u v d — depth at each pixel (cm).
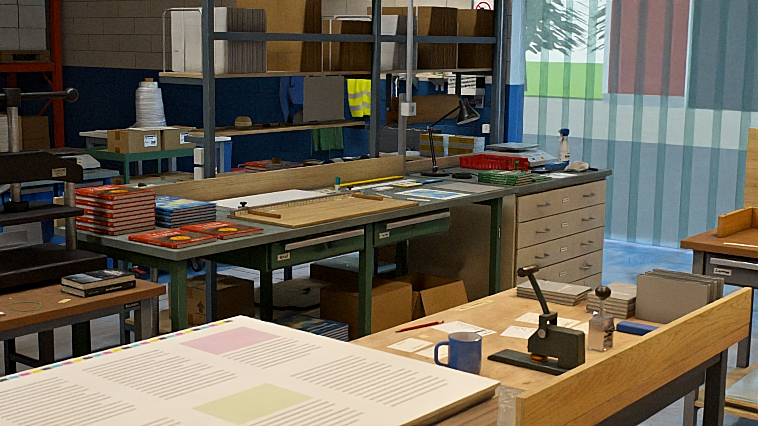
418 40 618.8
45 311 344.1
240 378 194.4
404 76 975.4
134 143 706.8
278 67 564.2
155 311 487.5
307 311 575.9
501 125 936.2
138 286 380.2
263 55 526.8
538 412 205.1
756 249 412.2
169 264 393.6
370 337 275.7
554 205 602.1
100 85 1298.3
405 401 183.1
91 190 423.7
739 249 415.2
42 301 356.9
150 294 377.3
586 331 283.9
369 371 199.5
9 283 366.4
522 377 244.4
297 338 220.9
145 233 408.4
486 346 268.9
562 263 617.1
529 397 201.7
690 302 287.0
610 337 269.3
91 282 364.5
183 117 1207.8
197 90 1187.7
